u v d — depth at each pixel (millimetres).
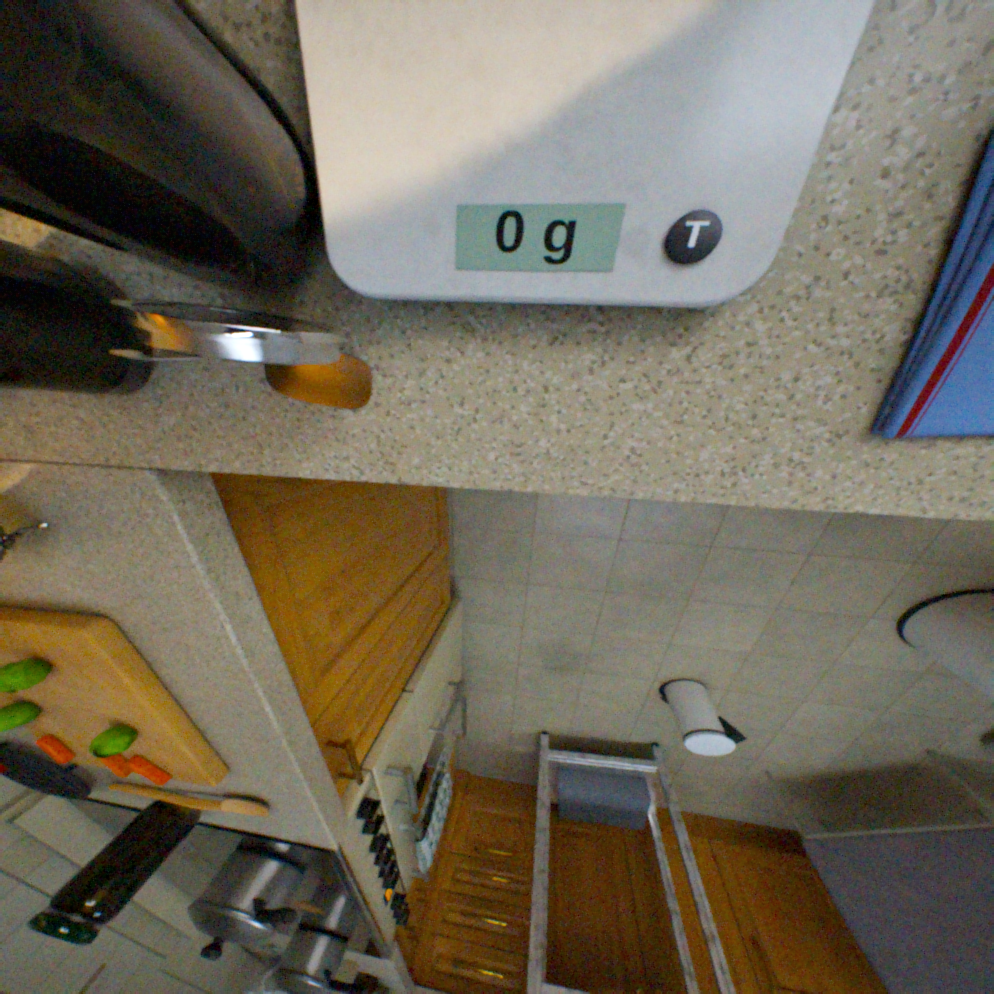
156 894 831
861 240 124
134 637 328
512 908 1510
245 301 166
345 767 619
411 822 997
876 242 124
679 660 1404
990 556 1016
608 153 111
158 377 192
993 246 115
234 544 294
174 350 110
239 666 325
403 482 201
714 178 110
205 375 187
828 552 1085
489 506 1188
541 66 104
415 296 139
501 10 100
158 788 529
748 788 1765
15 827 596
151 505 241
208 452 212
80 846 669
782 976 1351
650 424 165
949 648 1016
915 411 142
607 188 115
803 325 138
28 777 546
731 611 1249
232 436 204
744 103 102
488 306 152
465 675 1661
